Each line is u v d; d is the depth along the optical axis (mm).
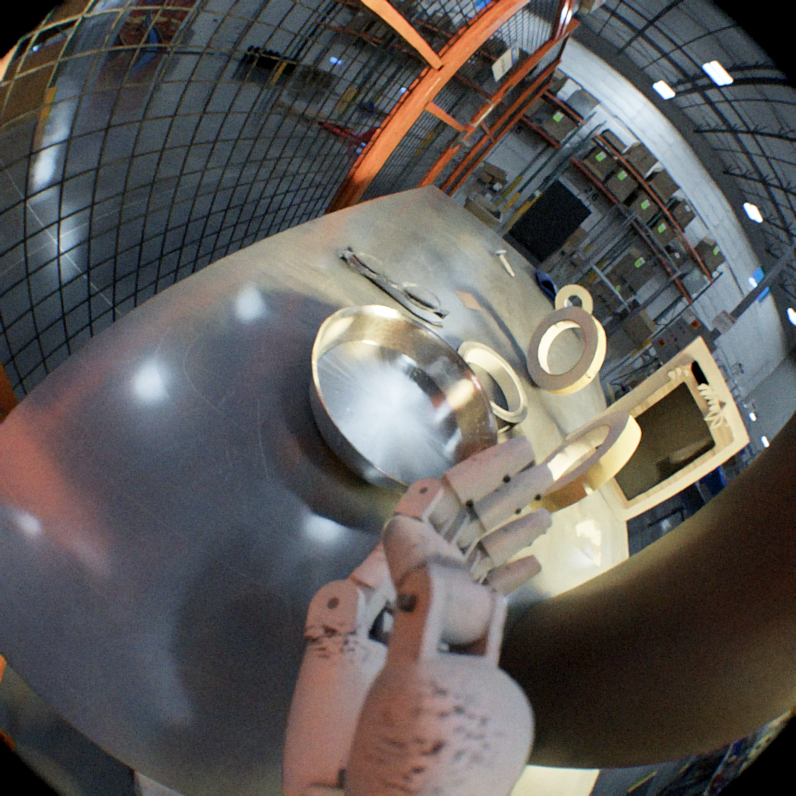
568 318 417
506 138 9908
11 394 237
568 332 732
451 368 294
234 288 253
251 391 213
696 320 1470
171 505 148
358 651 68
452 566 58
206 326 219
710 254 7992
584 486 223
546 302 766
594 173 8438
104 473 133
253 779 76
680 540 126
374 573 90
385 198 572
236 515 166
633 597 128
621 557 351
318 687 59
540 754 110
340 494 208
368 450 223
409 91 700
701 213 8039
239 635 130
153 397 172
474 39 541
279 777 83
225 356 216
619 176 8177
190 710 90
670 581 110
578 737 95
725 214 7336
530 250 6236
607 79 6431
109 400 153
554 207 5482
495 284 602
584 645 133
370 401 248
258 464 190
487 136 2276
